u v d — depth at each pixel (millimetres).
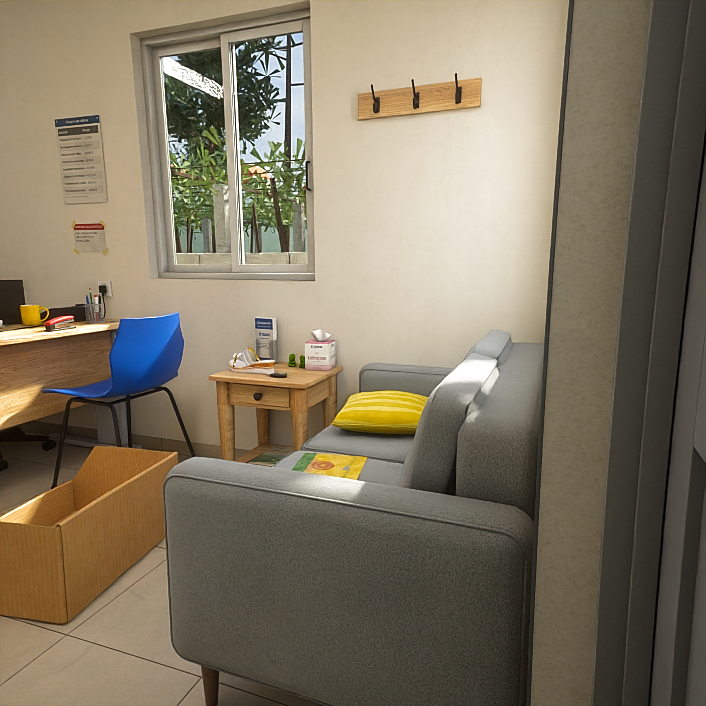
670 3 590
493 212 2117
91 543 1641
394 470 1545
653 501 664
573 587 789
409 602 977
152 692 1323
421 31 2108
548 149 2012
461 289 2211
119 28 2604
